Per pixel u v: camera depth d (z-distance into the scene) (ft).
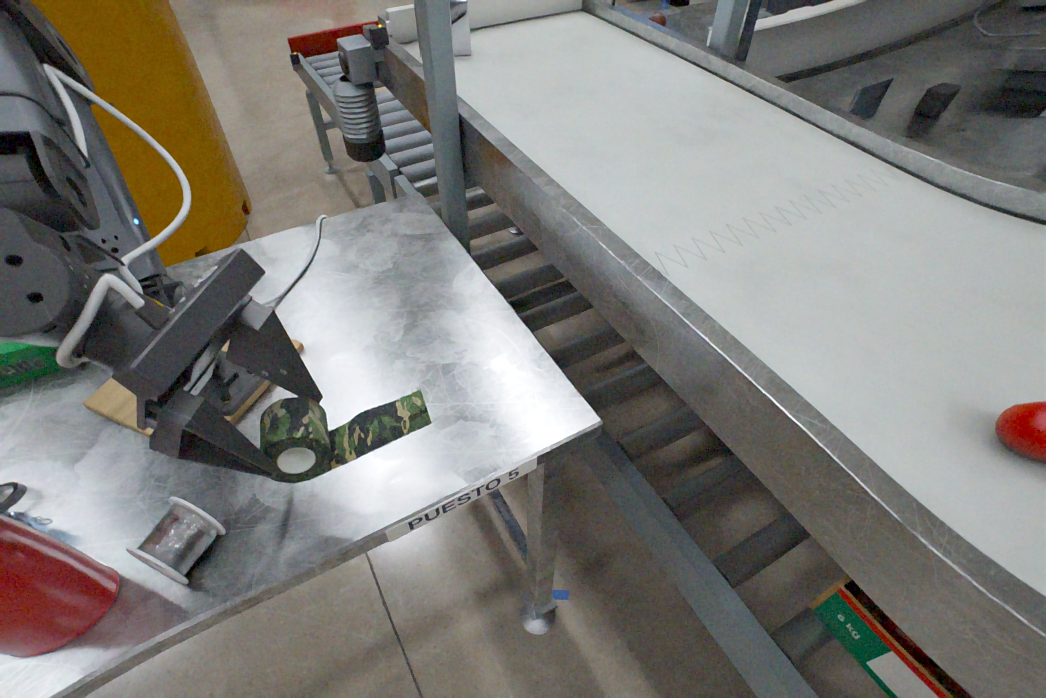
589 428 2.117
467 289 2.665
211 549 1.808
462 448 2.057
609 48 3.889
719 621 2.612
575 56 3.791
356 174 8.415
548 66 3.675
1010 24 4.724
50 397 2.252
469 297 2.626
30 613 1.497
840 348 1.933
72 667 1.599
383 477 1.982
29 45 1.632
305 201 7.928
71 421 2.167
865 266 2.236
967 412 1.740
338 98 4.164
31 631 1.535
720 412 1.912
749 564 2.731
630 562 4.367
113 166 1.842
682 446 5.082
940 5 4.747
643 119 3.135
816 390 1.809
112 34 5.221
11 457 2.065
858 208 2.519
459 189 3.300
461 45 3.766
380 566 4.370
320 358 2.375
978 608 1.320
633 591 4.216
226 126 9.608
